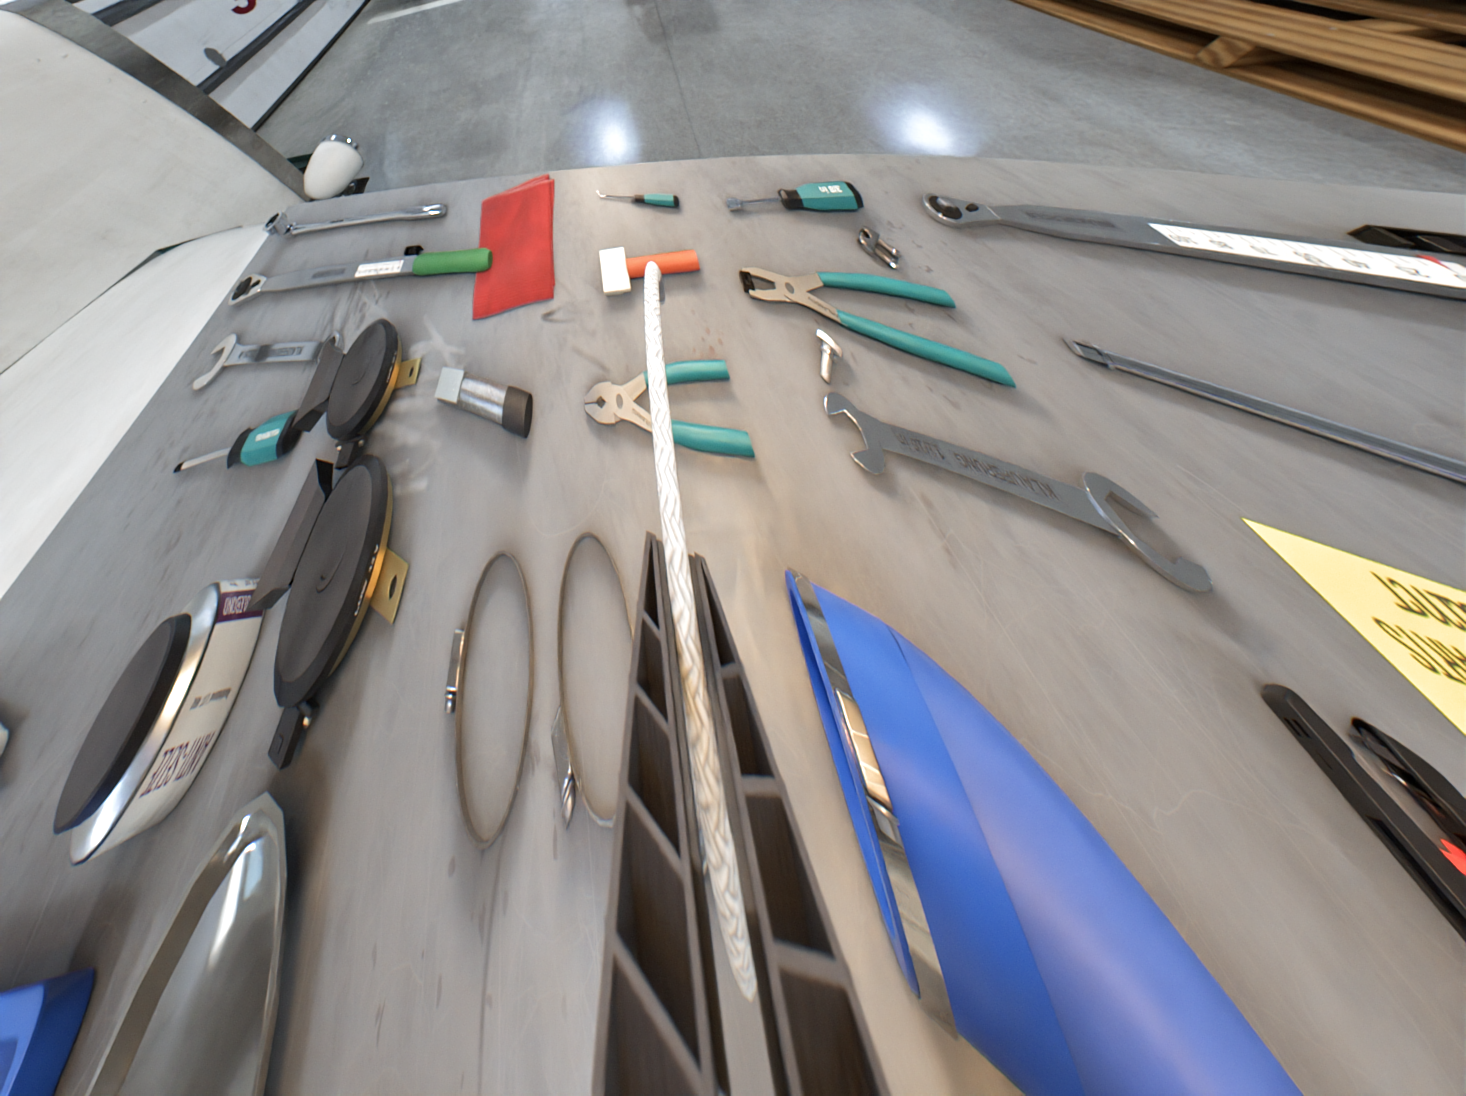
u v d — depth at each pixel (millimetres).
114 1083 363
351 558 413
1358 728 330
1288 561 360
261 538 502
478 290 580
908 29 1699
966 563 359
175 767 410
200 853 406
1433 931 308
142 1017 368
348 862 371
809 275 475
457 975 336
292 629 405
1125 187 497
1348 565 360
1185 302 437
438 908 347
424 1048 331
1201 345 420
